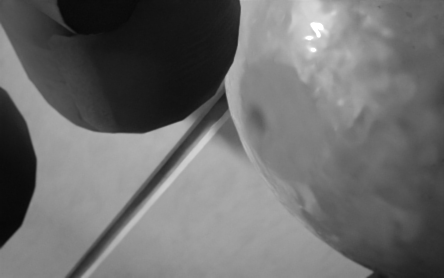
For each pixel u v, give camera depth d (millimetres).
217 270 426
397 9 178
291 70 189
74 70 94
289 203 206
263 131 201
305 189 196
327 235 204
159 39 92
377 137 181
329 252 389
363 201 188
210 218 404
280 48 191
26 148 116
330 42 184
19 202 114
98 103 98
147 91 97
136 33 90
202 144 377
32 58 95
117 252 447
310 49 186
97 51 91
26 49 94
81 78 95
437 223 184
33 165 116
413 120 178
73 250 461
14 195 113
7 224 115
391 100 179
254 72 198
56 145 413
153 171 399
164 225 419
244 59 201
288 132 195
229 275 425
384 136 181
